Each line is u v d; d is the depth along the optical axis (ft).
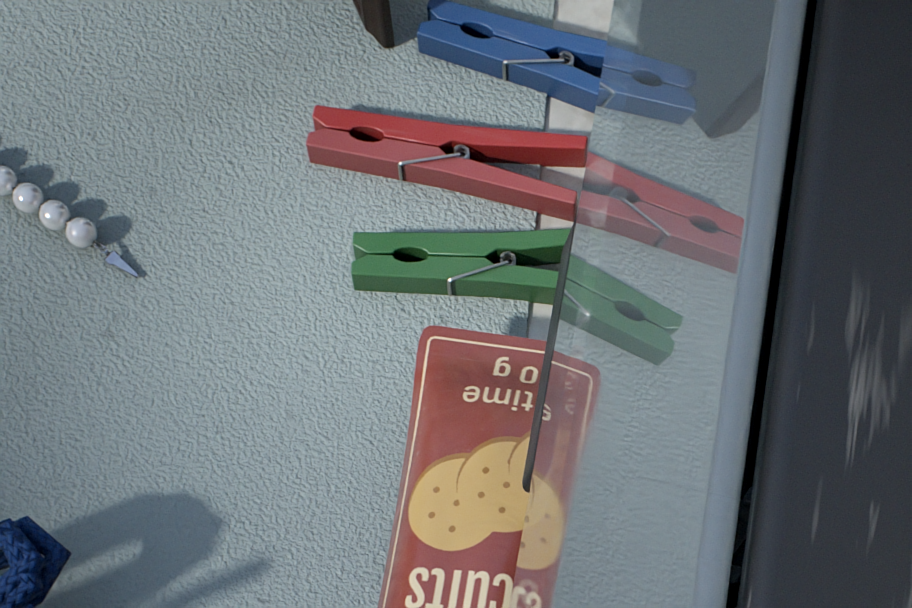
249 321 1.735
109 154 1.786
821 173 0.804
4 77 1.807
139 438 1.693
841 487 0.759
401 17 1.848
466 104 1.819
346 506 1.679
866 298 0.789
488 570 1.533
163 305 1.737
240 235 1.764
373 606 1.650
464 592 1.531
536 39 1.814
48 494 1.672
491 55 1.806
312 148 1.770
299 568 1.659
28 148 1.784
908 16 0.838
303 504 1.678
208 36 1.832
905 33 0.835
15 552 1.547
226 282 1.747
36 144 1.786
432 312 1.746
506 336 1.677
